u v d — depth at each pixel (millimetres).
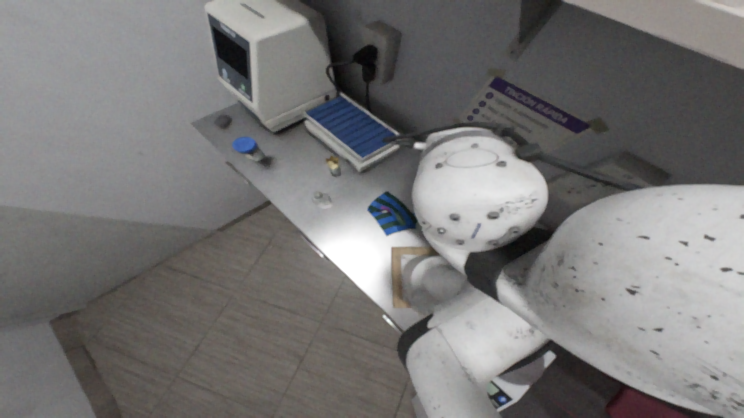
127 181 674
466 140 141
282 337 1154
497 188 97
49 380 949
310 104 584
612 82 251
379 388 1074
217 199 1045
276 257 1317
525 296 113
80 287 1039
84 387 1006
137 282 1252
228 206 1163
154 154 648
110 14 373
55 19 346
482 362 167
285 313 1199
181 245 1265
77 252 831
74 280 967
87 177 591
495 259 127
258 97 471
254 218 1413
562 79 281
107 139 539
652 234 56
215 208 1104
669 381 60
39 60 372
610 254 62
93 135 514
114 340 1139
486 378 166
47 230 676
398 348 197
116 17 380
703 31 103
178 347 1130
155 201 817
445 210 110
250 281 1262
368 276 460
